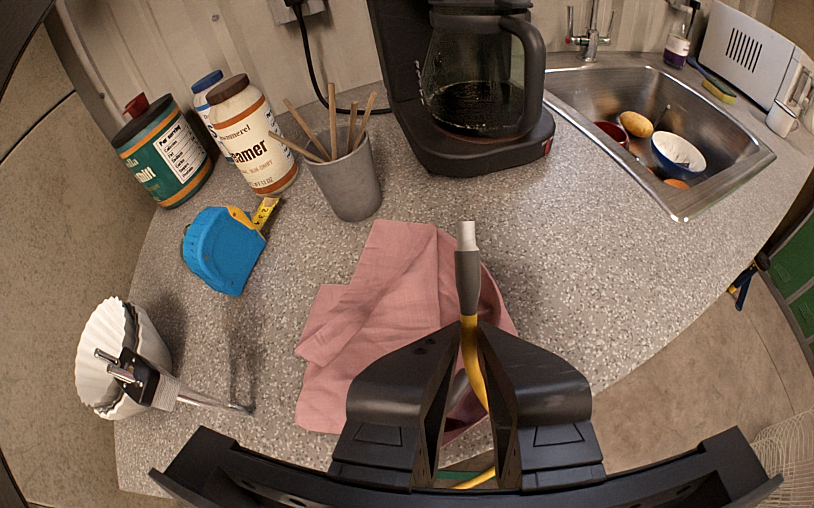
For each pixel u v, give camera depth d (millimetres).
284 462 55
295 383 211
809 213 585
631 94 602
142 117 282
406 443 59
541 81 206
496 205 300
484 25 212
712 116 440
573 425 57
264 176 328
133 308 198
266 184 338
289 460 172
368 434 61
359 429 63
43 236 169
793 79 273
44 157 168
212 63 383
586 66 520
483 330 117
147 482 141
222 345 236
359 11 418
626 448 752
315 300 249
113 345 195
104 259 296
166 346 233
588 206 286
